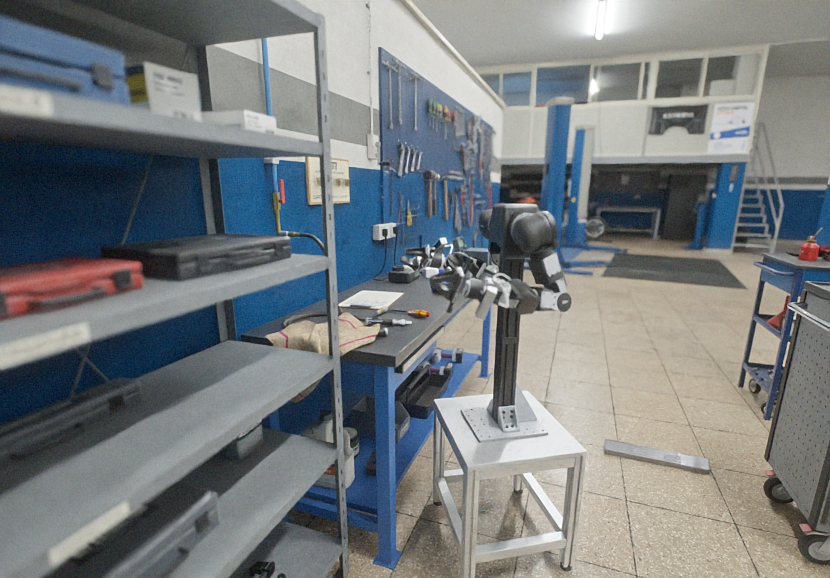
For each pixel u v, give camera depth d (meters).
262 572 1.323
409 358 1.486
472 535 1.393
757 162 11.374
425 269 2.466
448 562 1.554
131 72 0.899
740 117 8.827
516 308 1.206
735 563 1.563
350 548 1.610
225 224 1.412
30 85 0.637
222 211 1.325
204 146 0.910
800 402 1.675
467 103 4.033
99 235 1.043
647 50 8.886
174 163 1.216
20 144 0.881
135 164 1.111
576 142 9.415
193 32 1.102
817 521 1.501
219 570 0.924
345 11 1.961
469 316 4.573
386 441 1.419
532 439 1.470
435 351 2.939
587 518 1.769
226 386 1.098
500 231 1.355
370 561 1.555
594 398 2.792
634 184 12.409
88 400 0.906
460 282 1.138
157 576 0.890
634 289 5.911
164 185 1.193
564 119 6.688
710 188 11.848
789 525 1.744
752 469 2.094
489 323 2.984
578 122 9.840
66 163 0.962
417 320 1.665
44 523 0.647
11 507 0.679
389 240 2.607
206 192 1.302
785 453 1.750
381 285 2.264
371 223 2.401
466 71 3.903
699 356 3.525
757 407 2.698
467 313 4.683
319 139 1.164
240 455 1.292
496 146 5.503
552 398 2.786
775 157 11.226
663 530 1.711
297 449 1.353
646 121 9.388
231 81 1.380
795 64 9.750
